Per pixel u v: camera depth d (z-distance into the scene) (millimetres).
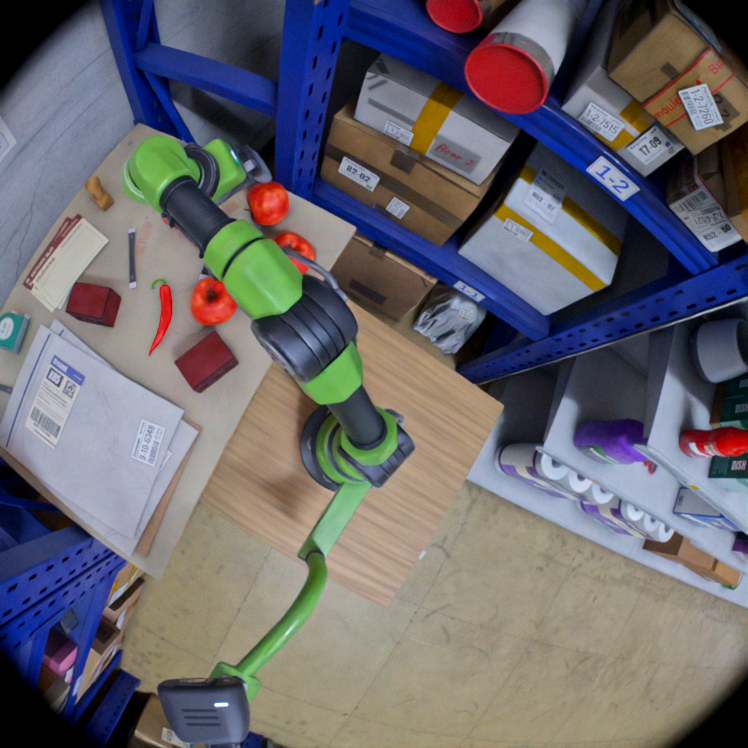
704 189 407
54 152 525
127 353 568
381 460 483
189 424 573
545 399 1499
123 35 396
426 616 1438
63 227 559
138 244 594
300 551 624
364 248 1186
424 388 863
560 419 1059
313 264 318
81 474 506
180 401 578
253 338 618
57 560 393
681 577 1565
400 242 961
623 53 311
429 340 1610
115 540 509
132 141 613
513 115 494
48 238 552
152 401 553
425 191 807
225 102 1003
